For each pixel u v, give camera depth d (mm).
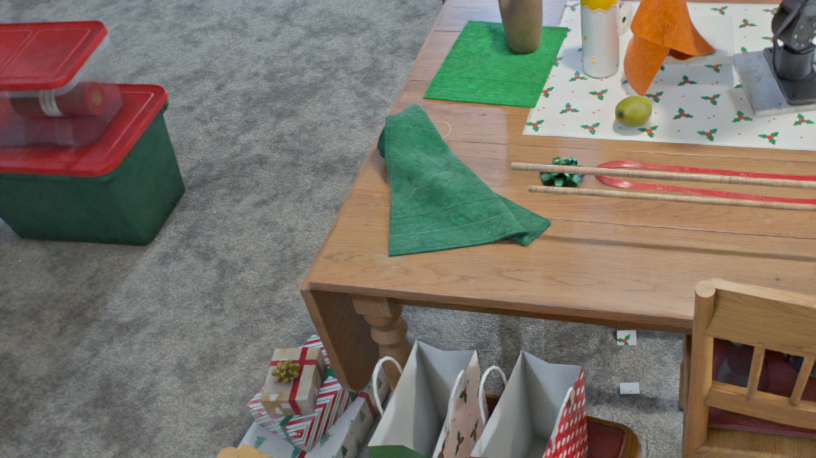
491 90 1735
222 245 2626
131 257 2630
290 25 3511
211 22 3592
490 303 1357
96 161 2379
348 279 1411
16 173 2415
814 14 1520
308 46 3382
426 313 2350
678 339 2202
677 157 1540
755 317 1108
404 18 3458
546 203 1490
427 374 1410
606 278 1355
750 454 1457
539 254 1407
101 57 3484
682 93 1670
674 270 1352
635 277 1350
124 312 2470
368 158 1667
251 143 2975
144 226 2609
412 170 1544
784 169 1490
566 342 2232
